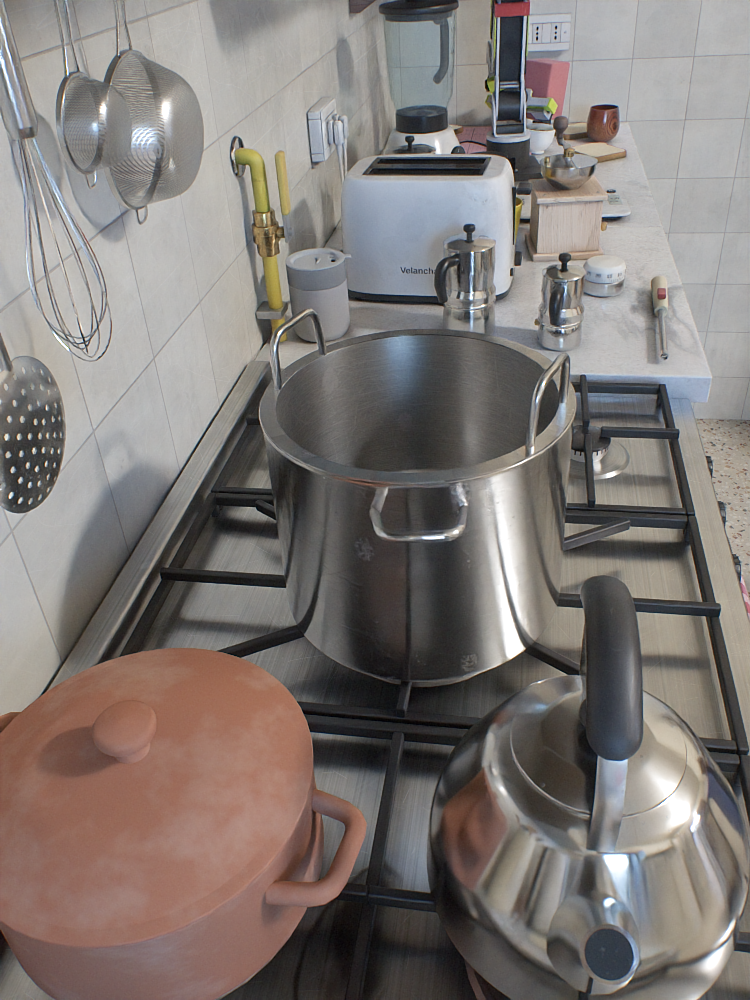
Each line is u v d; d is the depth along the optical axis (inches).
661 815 17.85
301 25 54.92
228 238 43.57
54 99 27.27
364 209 50.63
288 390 28.27
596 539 33.52
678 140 89.56
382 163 53.64
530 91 79.21
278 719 21.32
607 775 16.10
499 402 30.50
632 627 16.86
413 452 33.18
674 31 83.94
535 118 80.26
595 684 16.16
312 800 20.71
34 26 26.00
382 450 32.92
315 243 61.19
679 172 91.36
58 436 23.44
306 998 21.34
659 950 17.70
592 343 47.41
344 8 66.62
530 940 18.15
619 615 17.03
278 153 43.36
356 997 20.21
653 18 83.60
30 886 18.01
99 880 17.84
